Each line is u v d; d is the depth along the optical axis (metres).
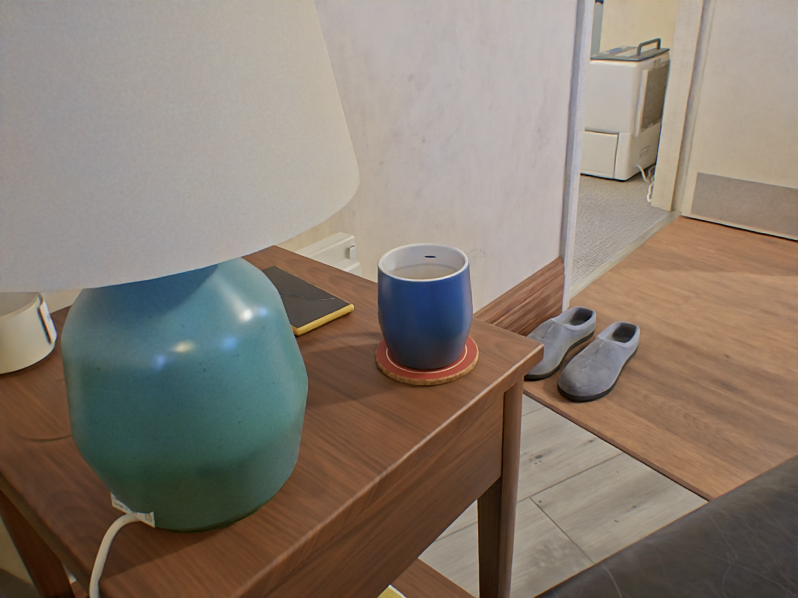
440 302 0.533
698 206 2.263
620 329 1.622
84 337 0.370
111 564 0.413
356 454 0.490
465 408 0.534
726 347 1.587
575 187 1.619
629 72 2.480
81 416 0.385
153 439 0.372
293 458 0.450
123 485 0.394
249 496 0.420
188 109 0.266
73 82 0.247
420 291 0.528
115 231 0.266
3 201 0.258
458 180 1.269
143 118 0.259
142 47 0.252
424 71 1.108
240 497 0.415
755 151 2.072
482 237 1.392
